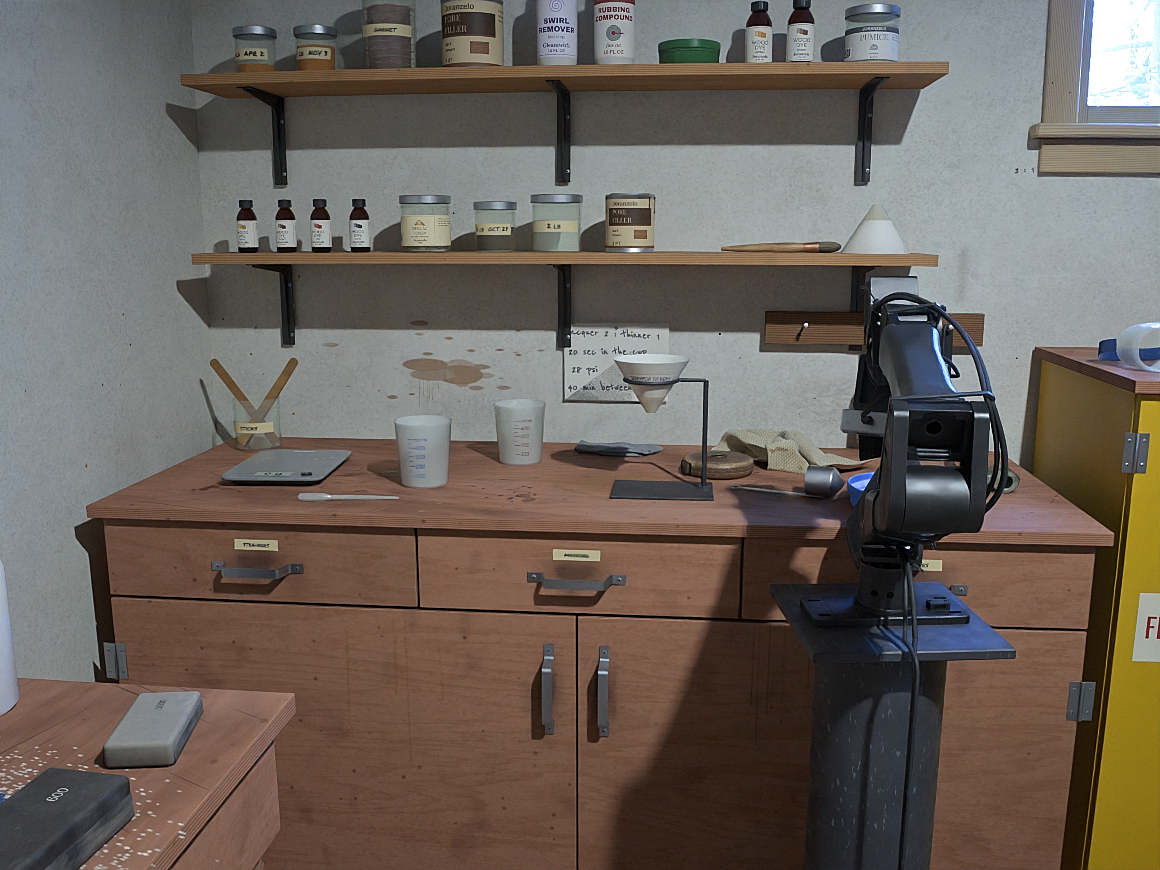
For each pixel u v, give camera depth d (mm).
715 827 1567
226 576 1533
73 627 1608
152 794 751
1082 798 1656
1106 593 1586
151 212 1824
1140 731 1575
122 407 1743
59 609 1570
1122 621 1545
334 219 1995
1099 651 1607
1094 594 1634
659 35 1872
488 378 2025
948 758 1509
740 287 1944
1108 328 1892
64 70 1551
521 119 1925
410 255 1793
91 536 1656
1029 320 1903
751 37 1759
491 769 1585
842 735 1200
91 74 1623
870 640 1148
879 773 1186
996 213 1873
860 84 1784
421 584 1538
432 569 1532
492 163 1945
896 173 1877
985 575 1452
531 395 2023
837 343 1918
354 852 1638
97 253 1657
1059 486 1801
